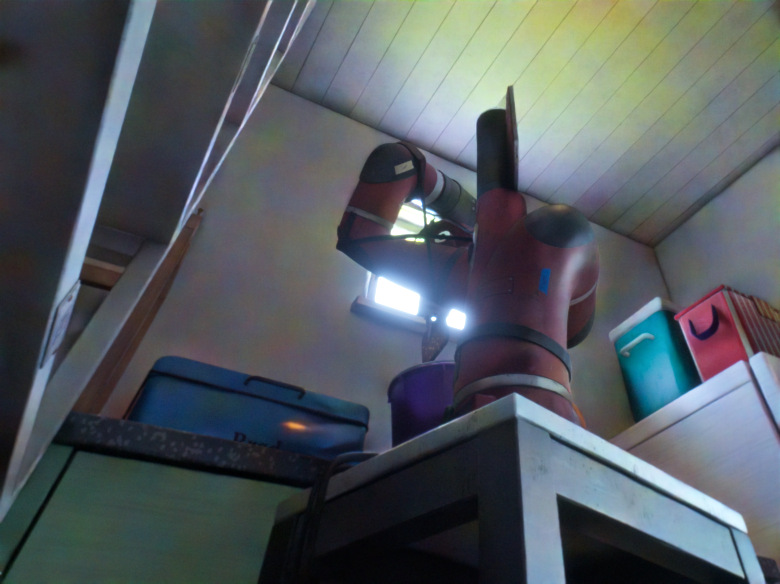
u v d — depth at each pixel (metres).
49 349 0.334
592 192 2.280
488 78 1.928
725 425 1.215
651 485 0.441
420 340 1.483
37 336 0.320
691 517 0.459
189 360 0.879
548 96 1.980
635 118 2.049
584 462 0.393
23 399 0.362
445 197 1.158
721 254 2.151
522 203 0.803
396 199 1.024
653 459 1.339
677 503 0.455
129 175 0.679
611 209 2.344
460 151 2.129
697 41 1.854
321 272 1.473
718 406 1.248
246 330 1.253
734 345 1.369
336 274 1.494
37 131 0.230
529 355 0.563
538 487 0.341
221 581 0.594
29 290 0.294
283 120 1.823
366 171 1.032
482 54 1.869
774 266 1.925
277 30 0.876
